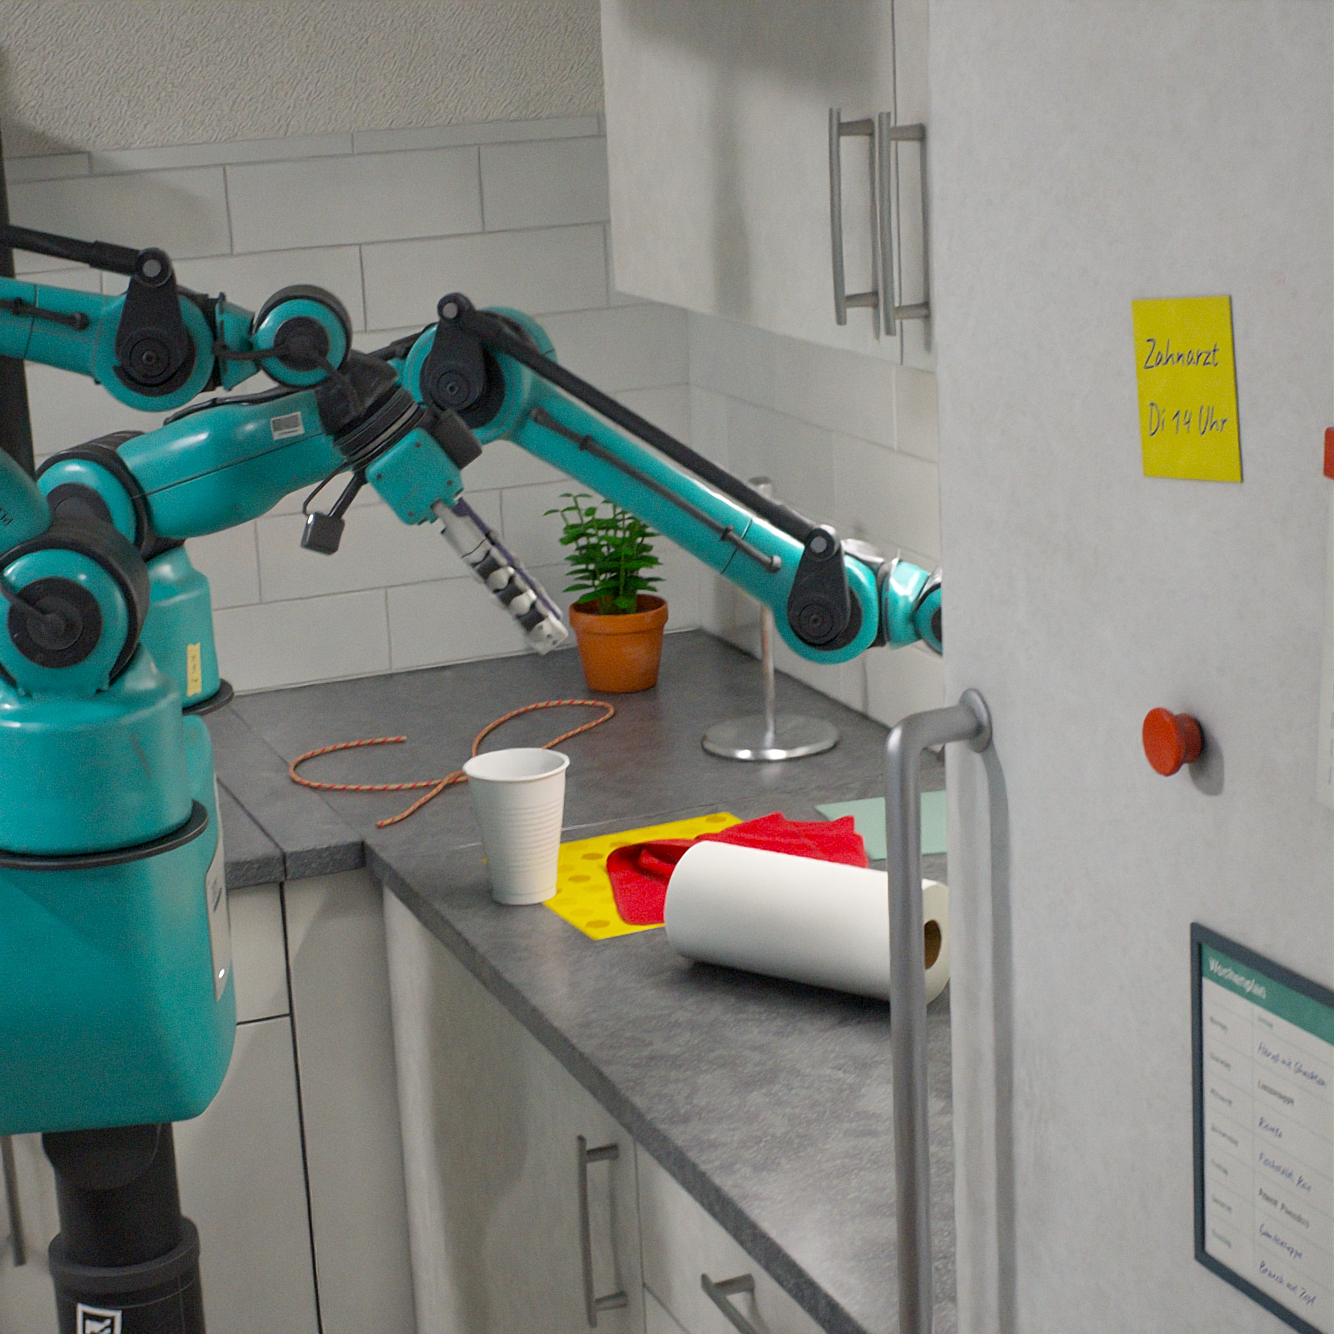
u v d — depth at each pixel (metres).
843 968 2.206
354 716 3.151
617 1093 2.088
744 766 2.887
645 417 3.388
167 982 2.015
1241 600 1.142
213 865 2.127
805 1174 1.927
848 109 2.092
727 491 2.034
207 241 3.140
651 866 2.543
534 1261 2.427
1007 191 1.277
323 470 2.188
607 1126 2.183
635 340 3.361
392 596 3.316
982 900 1.401
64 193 3.069
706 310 2.405
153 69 3.084
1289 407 1.090
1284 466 1.099
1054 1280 1.384
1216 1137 1.216
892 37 2.010
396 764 2.956
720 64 2.304
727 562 2.090
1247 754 1.154
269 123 3.145
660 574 3.441
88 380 3.124
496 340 2.060
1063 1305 1.379
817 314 2.194
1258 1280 1.199
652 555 3.179
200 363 1.873
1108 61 1.180
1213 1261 1.230
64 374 3.112
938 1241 1.819
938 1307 1.731
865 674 3.036
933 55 1.325
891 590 2.059
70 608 1.881
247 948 2.715
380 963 2.767
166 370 1.849
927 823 2.671
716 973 2.312
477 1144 2.548
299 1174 2.789
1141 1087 1.276
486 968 2.371
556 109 3.269
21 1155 2.674
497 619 3.373
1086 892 1.299
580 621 3.172
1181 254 1.148
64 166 3.063
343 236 3.198
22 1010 1.988
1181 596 1.185
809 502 3.113
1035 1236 1.397
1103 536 1.239
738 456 3.285
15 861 1.905
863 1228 1.842
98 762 1.897
